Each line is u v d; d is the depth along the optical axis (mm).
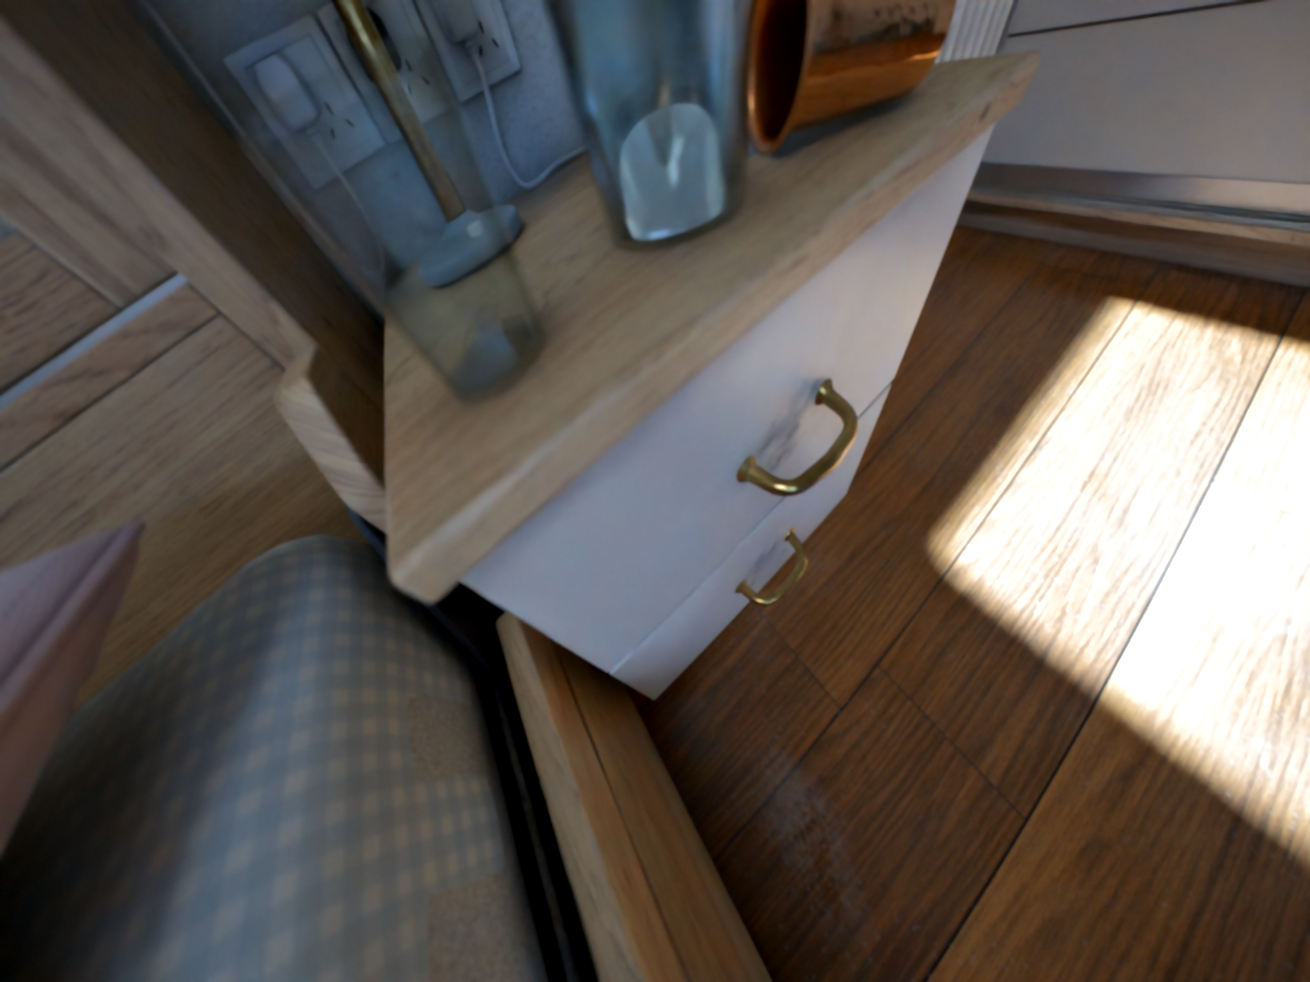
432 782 176
